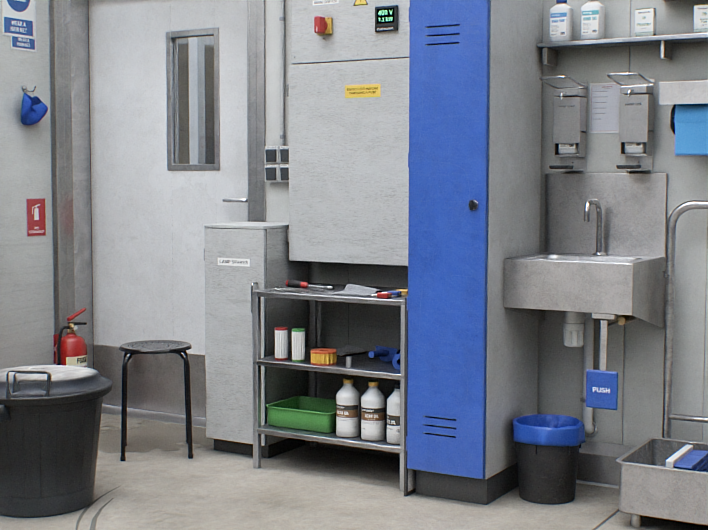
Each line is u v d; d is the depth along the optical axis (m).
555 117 4.245
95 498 4.092
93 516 3.874
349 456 4.719
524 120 4.152
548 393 4.414
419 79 3.987
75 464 3.898
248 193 5.056
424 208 4.008
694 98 3.842
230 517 3.866
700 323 4.105
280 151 4.907
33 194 5.523
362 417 4.308
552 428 3.982
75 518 3.851
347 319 4.852
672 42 4.056
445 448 4.025
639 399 4.235
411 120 4.013
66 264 5.636
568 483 4.034
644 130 4.081
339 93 4.536
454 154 3.937
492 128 3.909
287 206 4.970
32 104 5.470
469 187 3.917
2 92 5.332
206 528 3.744
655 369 4.197
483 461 3.958
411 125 4.014
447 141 3.948
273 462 4.617
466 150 3.914
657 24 4.116
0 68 5.317
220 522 3.810
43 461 3.829
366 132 4.485
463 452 3.991
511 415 4.154
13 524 3.783
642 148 4.105
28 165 5.488
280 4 4.893
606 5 4.205
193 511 3.935
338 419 4.358
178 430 5.200
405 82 4.385
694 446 4.017
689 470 3.631
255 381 4.498
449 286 3.978
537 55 4.236
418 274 4.037
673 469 3.647
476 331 3.937
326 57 4.556
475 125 3.891
